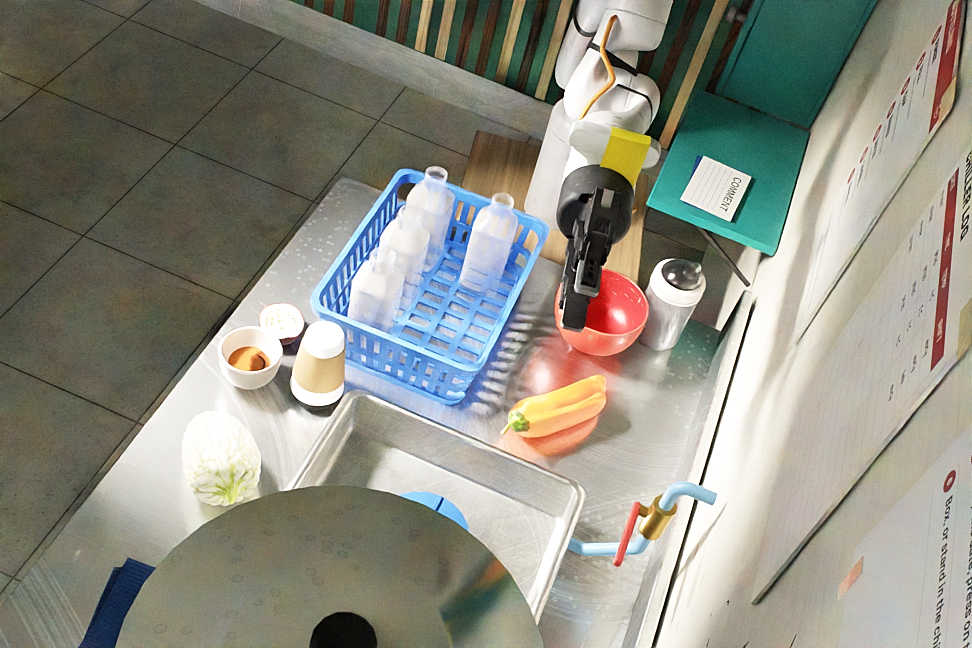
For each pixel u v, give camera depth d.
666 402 1.414
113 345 2.339
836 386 0.777
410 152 2.962
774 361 1.113
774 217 1.500
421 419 1.223
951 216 0.668
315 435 1.269
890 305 0.723
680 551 1.193
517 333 1.440
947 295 0.608
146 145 2.767
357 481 1.230
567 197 1.044
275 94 3.006
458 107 3.137
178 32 3.099
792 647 0.635
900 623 0.484
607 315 1.463
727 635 0.808
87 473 2.126
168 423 1.238
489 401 1.355
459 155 2.996
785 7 1.566
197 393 1.273
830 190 1.227
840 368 0.788
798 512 0.732
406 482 1.242
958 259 0.616
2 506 2.045
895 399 0.622
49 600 1.076
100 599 1.076
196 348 2.379
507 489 1.252
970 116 0.748
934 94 0.868
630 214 1.050
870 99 1.219
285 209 2.719
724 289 1.964
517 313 1.464
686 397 1.427
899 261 0.750
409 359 1.287
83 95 2.842
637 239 1.713
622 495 1.302
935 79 0.889
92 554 1.117
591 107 1.172
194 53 3.051
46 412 2.197
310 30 3.136
